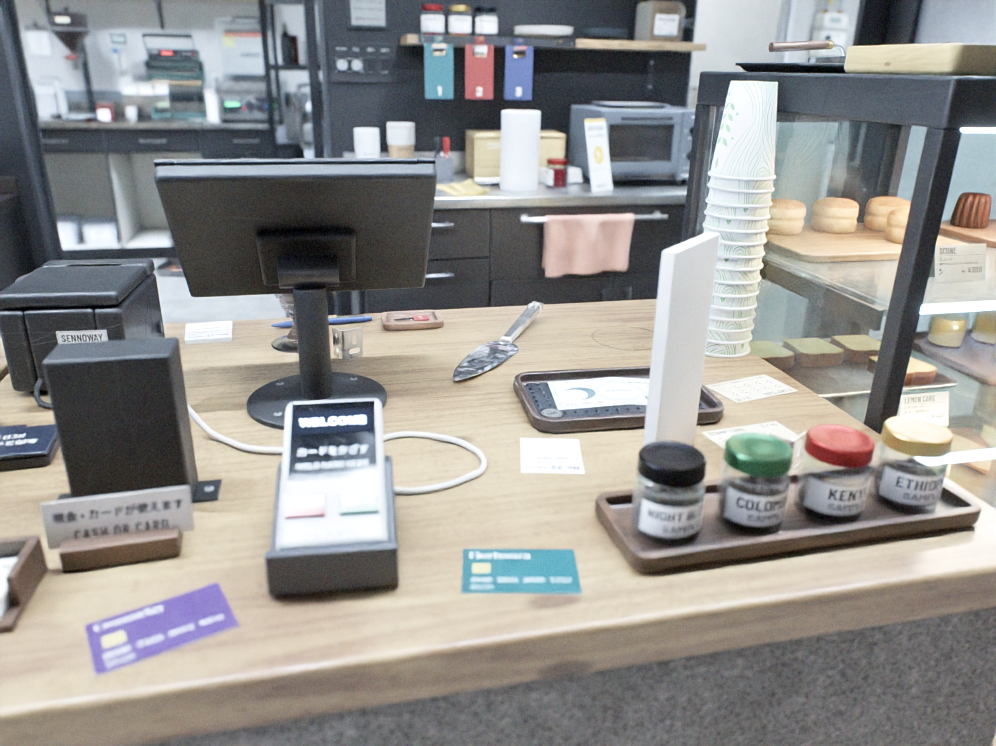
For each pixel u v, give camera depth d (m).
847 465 0.602
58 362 0.574
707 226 0.960
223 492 0.662
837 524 0.622
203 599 0.528
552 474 0.702
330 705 0.484
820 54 4.606
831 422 0.817
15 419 0.787
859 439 0.619
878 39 3.005
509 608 0.527
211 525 0.614
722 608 0.533
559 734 0.556
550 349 1.013
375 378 0.908
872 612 0.567
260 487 0.670
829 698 0.609
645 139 2.643
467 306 2.315
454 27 2.386
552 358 0.982
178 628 0.501
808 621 0.555
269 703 0.472
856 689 0.613
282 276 0.774
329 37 2.443
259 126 4.954
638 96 2.736
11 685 0.454
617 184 2.481
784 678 0.589
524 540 0.603
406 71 2.531
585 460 0.728
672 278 0.617
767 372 0.950
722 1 5.943
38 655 0.477
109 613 0.514
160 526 0.578
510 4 2.529
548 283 2.348
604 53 2.655
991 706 0.662
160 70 4.912
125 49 4.984
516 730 0.545
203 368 0.928
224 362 0.948
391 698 0.493
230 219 0.761
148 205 5.532
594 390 0.860
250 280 0.847
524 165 2.266
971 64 0.768
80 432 0.596
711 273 0.691
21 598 0.511
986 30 2.592
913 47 0.809
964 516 0.624
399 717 0.516
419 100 2.573
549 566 0.571
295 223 0.782
